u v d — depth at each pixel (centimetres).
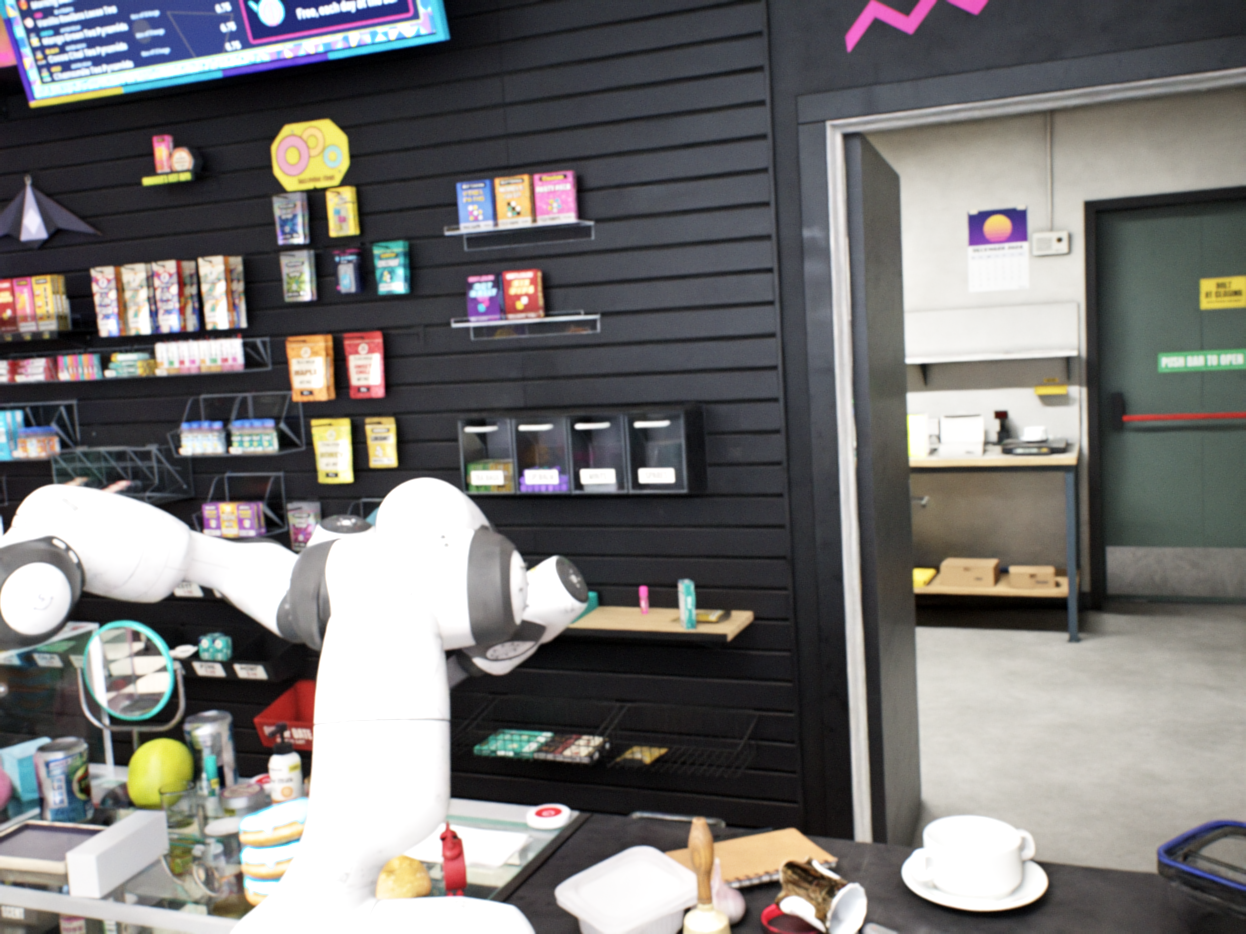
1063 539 643.7
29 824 174.0
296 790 174.8
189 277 338.6
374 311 325.1
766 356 286.4
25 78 318.3
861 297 291.9
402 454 327.5
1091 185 617.5
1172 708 481.5
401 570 107.3
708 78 285.0
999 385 644.0
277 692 353.5
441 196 313.3
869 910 135.8
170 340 337.1
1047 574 598.7
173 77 303.3
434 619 102.3
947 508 664.2
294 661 342.1
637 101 290.5
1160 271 630.8
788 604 292.0
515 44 300.4
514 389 312.4
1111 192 614.4
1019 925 130.7
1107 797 398.6
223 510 337.2
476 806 172.6
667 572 302.8
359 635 98.3
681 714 305.9
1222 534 635.4
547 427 290.3
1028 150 626.4
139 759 176.8
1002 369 642.4
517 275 301.4
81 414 368.1
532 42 298.6
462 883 143.9
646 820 164.2
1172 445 638.9
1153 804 391.2
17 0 310.6
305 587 107.5
